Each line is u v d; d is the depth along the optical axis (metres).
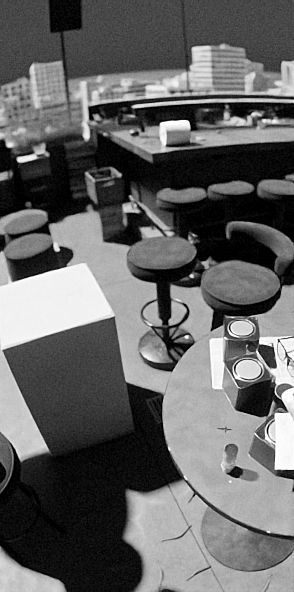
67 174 5.143
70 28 3.888
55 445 1.878
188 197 2.843
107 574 1.355
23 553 1.429
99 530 1.560
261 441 0.751
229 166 3.509
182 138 3.009
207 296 1.822
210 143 3.116
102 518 1.618
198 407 0.956
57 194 5.250
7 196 4.238
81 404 1.784
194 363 1.091
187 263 2.049
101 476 1.830
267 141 3.191
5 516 1.603
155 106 5.018
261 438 0.753
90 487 1.773
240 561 1.354
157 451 1.949
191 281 3.219
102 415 1.887
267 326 1.199
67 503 1.690
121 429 2.013
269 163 3.646
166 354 2.482
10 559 1.392
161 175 3.587
